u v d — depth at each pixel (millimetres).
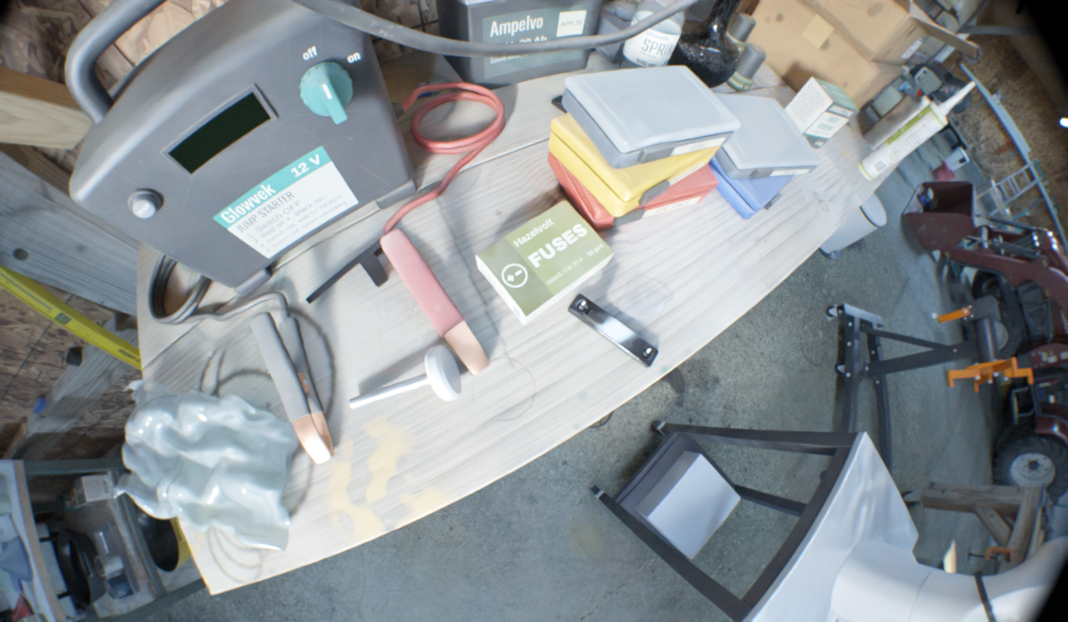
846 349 1217
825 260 1466
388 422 274
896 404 1239
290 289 303
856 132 463
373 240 321
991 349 469
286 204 240
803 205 370
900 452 1155
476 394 285
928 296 1491
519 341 299
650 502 868
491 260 287
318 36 138
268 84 145
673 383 1243
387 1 320
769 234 349
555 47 143
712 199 357
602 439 1176
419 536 1048
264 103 152
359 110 208
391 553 1020
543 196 342
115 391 563
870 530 298
